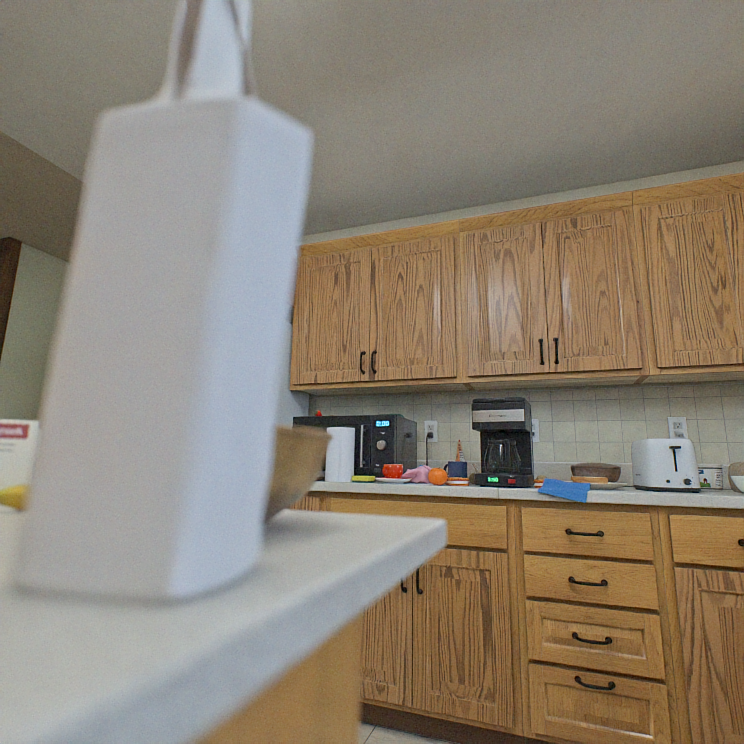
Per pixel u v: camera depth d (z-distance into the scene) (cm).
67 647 19.0
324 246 255.6
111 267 30.3
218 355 28.1
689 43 160.5
